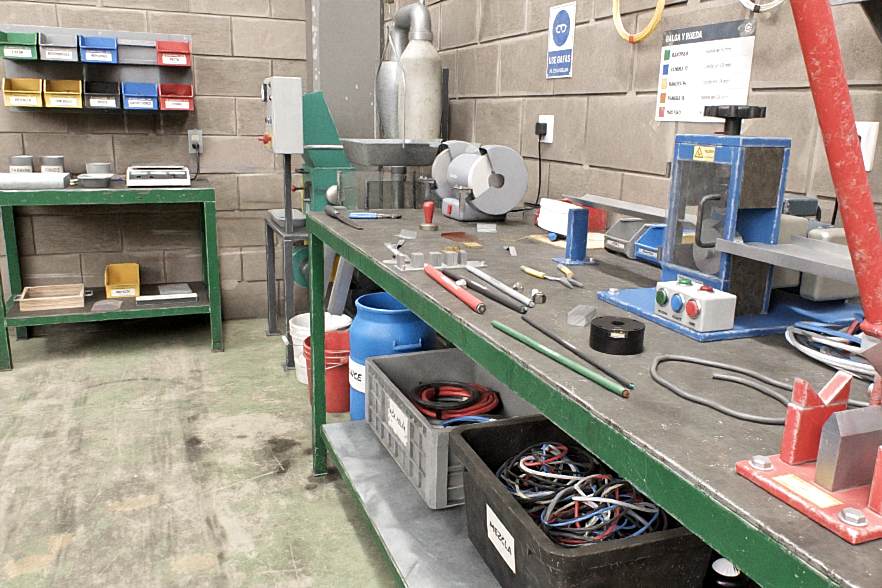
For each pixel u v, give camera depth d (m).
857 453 0.578
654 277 1.399
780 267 1.114
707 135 1.071
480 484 1.496
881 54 1.232
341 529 2.061
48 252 3.649
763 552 0.549
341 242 1.775
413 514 1.813
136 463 2.412
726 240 1.016
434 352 2.365
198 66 3.699
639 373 0.867
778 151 1.039
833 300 1.201
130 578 1.823
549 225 1.743
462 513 1.823
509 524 1.435
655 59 1.785
